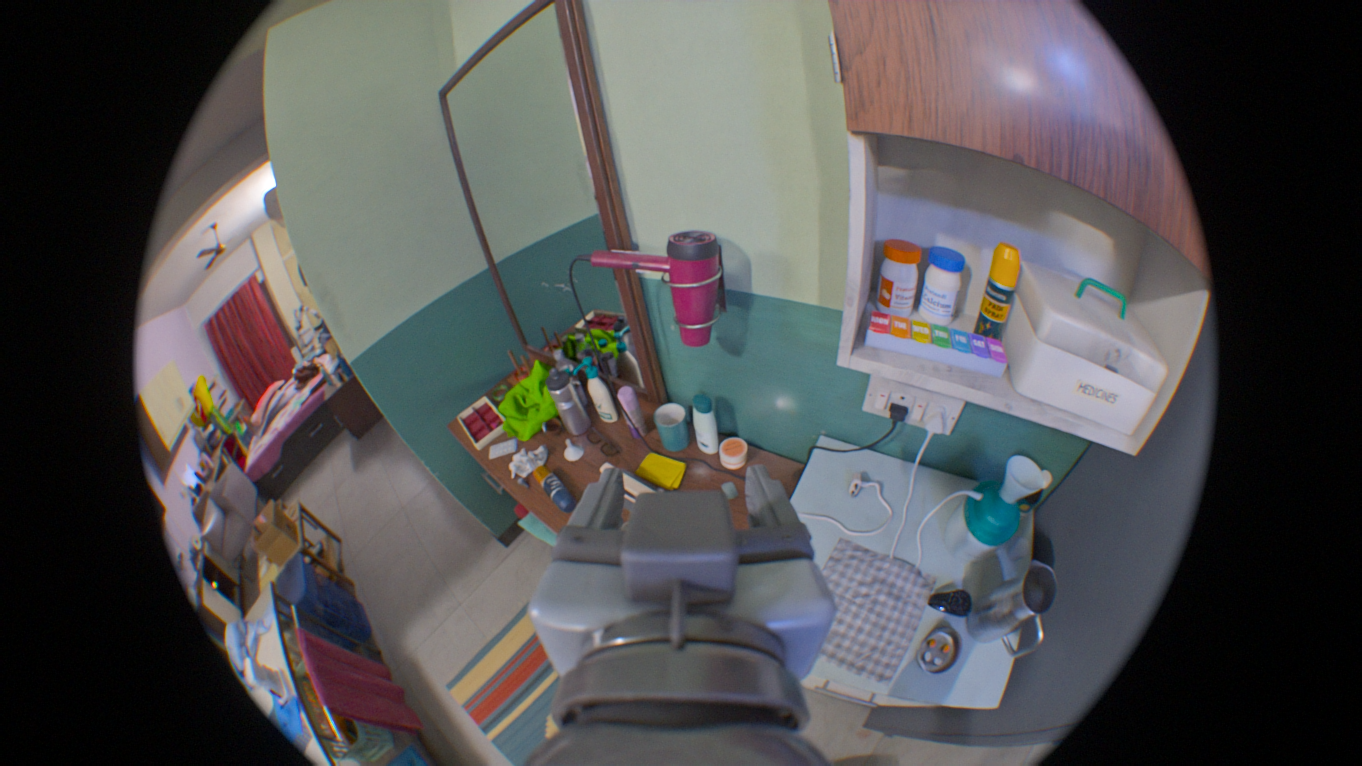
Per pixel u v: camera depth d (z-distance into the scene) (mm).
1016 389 250
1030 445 386
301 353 3241
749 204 505
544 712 753
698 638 66
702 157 496
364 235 686
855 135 222
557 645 79
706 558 81
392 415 891
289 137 334
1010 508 318
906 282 360
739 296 626
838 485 580
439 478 1078
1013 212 259
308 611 574
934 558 408
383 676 615
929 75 140
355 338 740
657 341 838
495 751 550
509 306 1133
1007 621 206
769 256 542
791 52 314
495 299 1157
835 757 485
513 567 1322
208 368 1575
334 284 641
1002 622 214
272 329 2900
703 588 83
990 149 145
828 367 599
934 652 278
